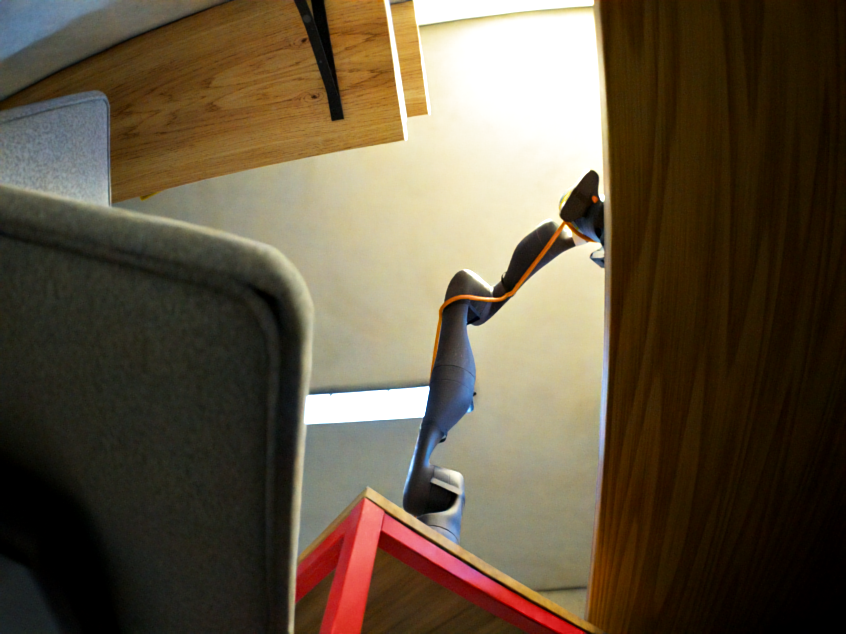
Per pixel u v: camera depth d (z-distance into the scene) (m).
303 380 0.209
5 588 0.213
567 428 2.701
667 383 0.508
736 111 0.385
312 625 0.611
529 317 2.446
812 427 0.513
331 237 2.379
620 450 0.551
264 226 2.388
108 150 0.642
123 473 0.213
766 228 0.425
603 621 0.696
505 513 3.019
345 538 0.465
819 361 0.476
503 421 2.722
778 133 0.386
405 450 2.879
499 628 0.571
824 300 0.446
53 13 0.512
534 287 2.377
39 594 0.206
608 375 0.512
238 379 0.191
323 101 0.856
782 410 0.507
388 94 0.840
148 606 0.272
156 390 0.193
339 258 2.420
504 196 2.210
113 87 0.870
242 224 2.395
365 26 0.794
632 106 0.398
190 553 0.232
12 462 0.245
